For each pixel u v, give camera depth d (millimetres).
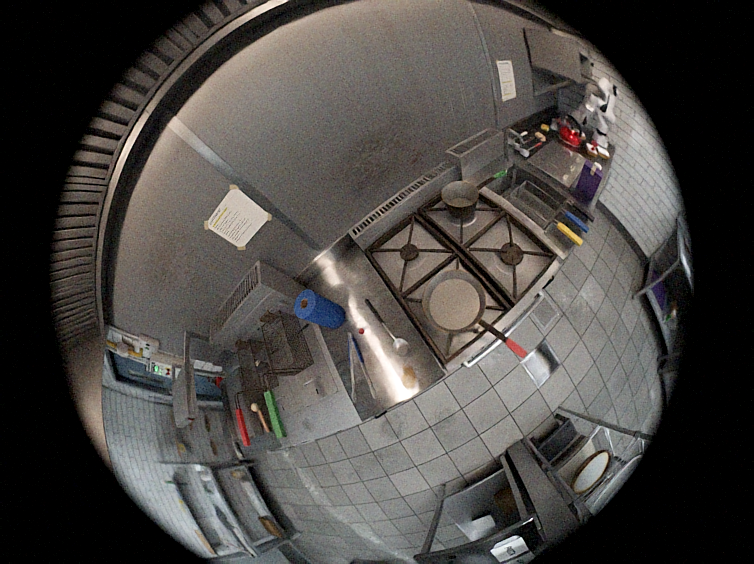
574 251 1100
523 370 1051
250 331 840
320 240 916
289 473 1379
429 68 432
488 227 723
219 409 2018
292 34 186
